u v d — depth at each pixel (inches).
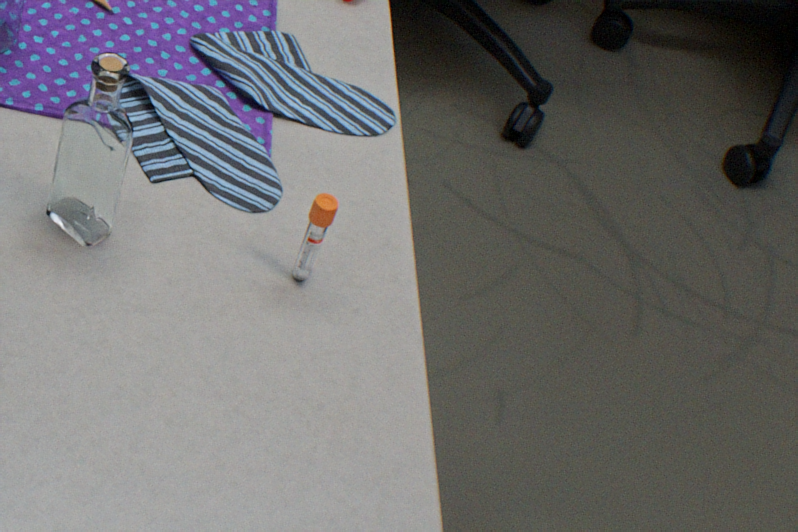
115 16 50.45
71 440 38.36
